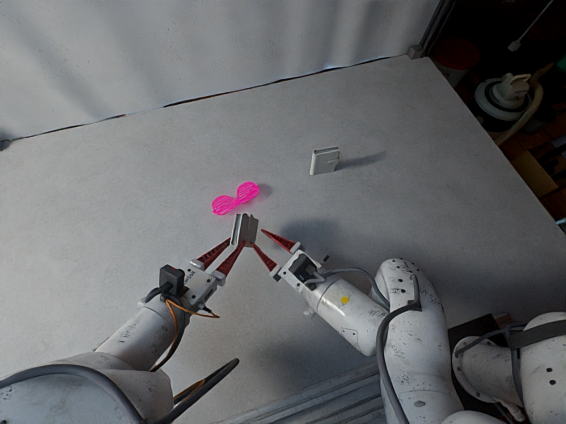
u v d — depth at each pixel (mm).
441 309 343
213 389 575
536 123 1701
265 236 716
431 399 265
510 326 396
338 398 571
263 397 570
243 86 924
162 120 873
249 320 631
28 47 635
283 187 777
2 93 710
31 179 779
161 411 194
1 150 813
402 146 841
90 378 189
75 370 191
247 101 911
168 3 648
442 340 317
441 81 959
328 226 730
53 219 729
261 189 774
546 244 715
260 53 835
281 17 760
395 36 935
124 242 705
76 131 851
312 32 827
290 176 792
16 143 830
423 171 804
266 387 578
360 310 378
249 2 697
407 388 281
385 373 214
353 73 971
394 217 742
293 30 804
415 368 296
